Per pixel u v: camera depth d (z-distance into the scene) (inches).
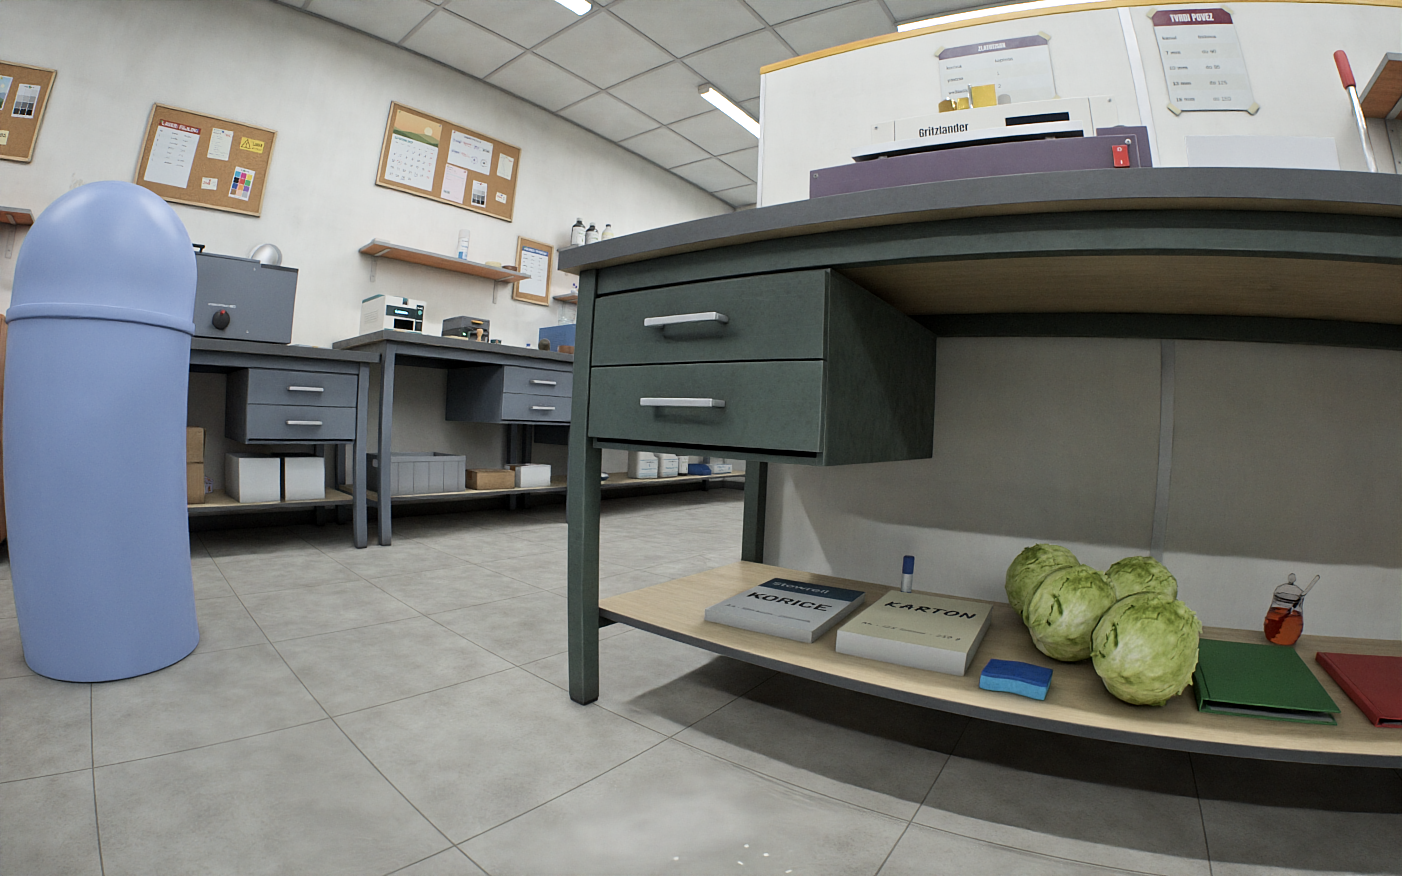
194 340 61.22
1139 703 25.49
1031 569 40.41
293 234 92.20
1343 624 32.13
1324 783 23.67
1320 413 34.21
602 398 41.43
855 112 58.69
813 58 61.23
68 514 28.14
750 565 61.19
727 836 28.31
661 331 38.35
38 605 26.42
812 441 32.24
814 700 46.30
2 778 15.50
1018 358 50.15
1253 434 37.91
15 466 25.81
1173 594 33.71
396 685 42.09
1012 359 50.47
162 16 60.80
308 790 26.23
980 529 52.20
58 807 16.18
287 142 87.68
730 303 35.28
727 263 35.79
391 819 25.76
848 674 33.28
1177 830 24.11
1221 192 19.04
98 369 29.79
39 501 26.63
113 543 31.17
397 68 103.63
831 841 27.84
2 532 43.86
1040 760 34.63
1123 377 44.67
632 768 34.86
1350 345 30.75
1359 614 31.28
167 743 25.73
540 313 144.98
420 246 115.77
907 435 44.87
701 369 36.50
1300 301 29.52
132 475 32.95
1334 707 19.71
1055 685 30.16
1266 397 37.16
